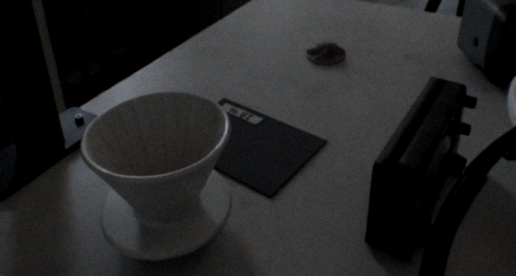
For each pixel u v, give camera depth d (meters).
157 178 0.268
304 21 0.681
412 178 0.287
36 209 0.364
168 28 2.506
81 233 0.342
